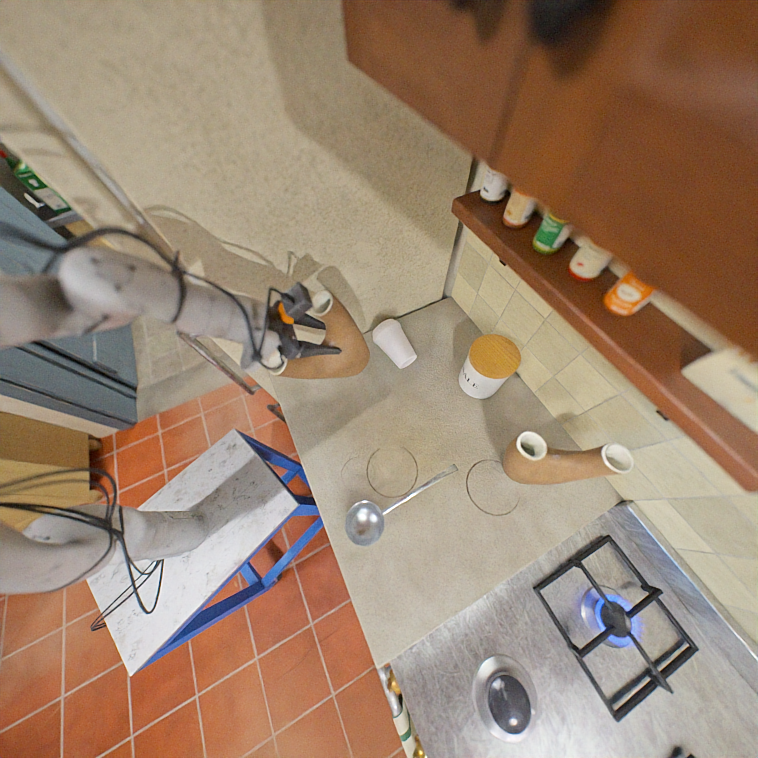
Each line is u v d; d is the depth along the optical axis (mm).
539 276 420
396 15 224
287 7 293
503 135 186
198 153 352
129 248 399
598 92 133
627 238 148
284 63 325
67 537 401
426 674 512
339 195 477
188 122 327
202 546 669
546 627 538
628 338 364
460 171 550
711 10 101
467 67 188
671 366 343
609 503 597
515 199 432
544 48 123
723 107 104
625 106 127
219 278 497
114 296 273
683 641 524
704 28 104
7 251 1320
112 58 270
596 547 582
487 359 608
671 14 106
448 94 212
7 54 250
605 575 573
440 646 530
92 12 247
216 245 450
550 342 594
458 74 196
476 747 470
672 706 486
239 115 342
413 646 531
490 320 749
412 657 523
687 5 103
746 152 103
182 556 660
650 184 131
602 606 532
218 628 1215
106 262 267
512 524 583
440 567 552
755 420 299
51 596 1283
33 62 252
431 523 587
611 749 465
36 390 1205
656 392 338
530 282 438
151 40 272
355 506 575
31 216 1565
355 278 650
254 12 286
